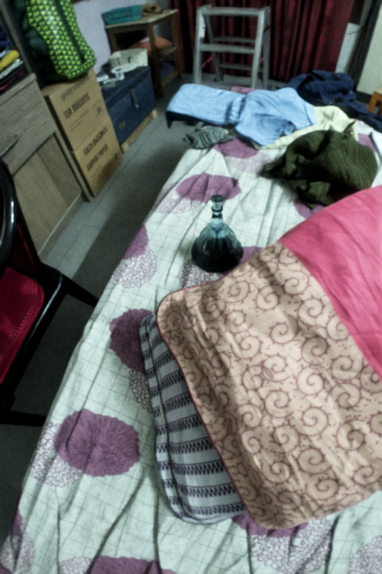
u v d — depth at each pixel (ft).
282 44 5.701
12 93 2.359
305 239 1.082
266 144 2.493
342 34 4.844
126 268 1.985
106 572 1.065
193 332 1.149
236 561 1.085
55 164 3.610
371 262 0.962
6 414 1.798
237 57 6.410
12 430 2.957
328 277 0.986
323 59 5.691
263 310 1.033
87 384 1.623
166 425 1.365
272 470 0.838
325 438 0.797
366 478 0.691
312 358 0.934
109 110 4.352
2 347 1.849
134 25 4.782
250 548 1.108
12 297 2.012
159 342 1.495
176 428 1.270
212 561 1.095
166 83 6.554
